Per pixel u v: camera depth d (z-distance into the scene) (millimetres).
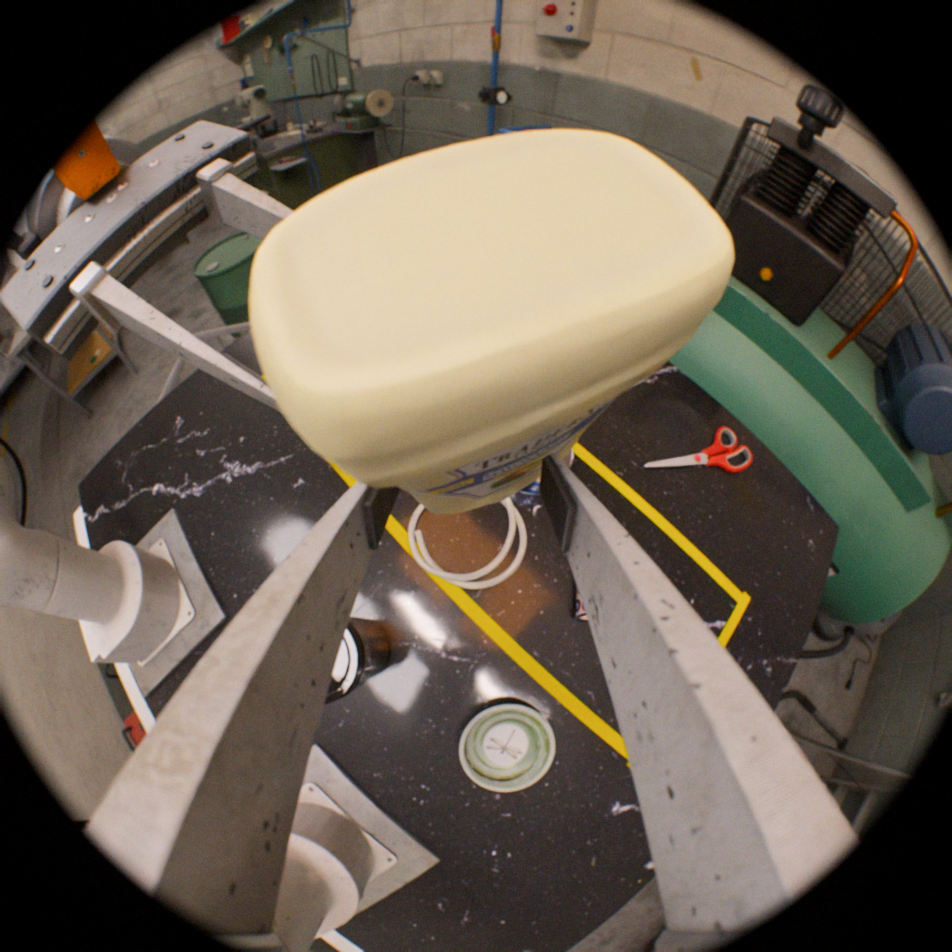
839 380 495
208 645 319
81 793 348
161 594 291
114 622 237
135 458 415
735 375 660
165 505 387
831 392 526
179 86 1155
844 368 515
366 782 275
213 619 324
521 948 176
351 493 74
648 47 487
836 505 579
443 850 244
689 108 595
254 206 101
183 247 2264
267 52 1134
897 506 476
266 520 389
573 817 263
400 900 208
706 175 745
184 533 368
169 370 1553
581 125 883
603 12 442
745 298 572
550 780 283
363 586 365
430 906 207
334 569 57
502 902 212
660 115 676
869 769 593
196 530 377
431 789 276
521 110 961
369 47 949
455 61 877
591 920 194
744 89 426
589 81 709
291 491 407
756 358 625
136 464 411
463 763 273
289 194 1600
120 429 1377
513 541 394
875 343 546
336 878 167
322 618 51
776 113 420
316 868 167
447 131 1245
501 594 369
